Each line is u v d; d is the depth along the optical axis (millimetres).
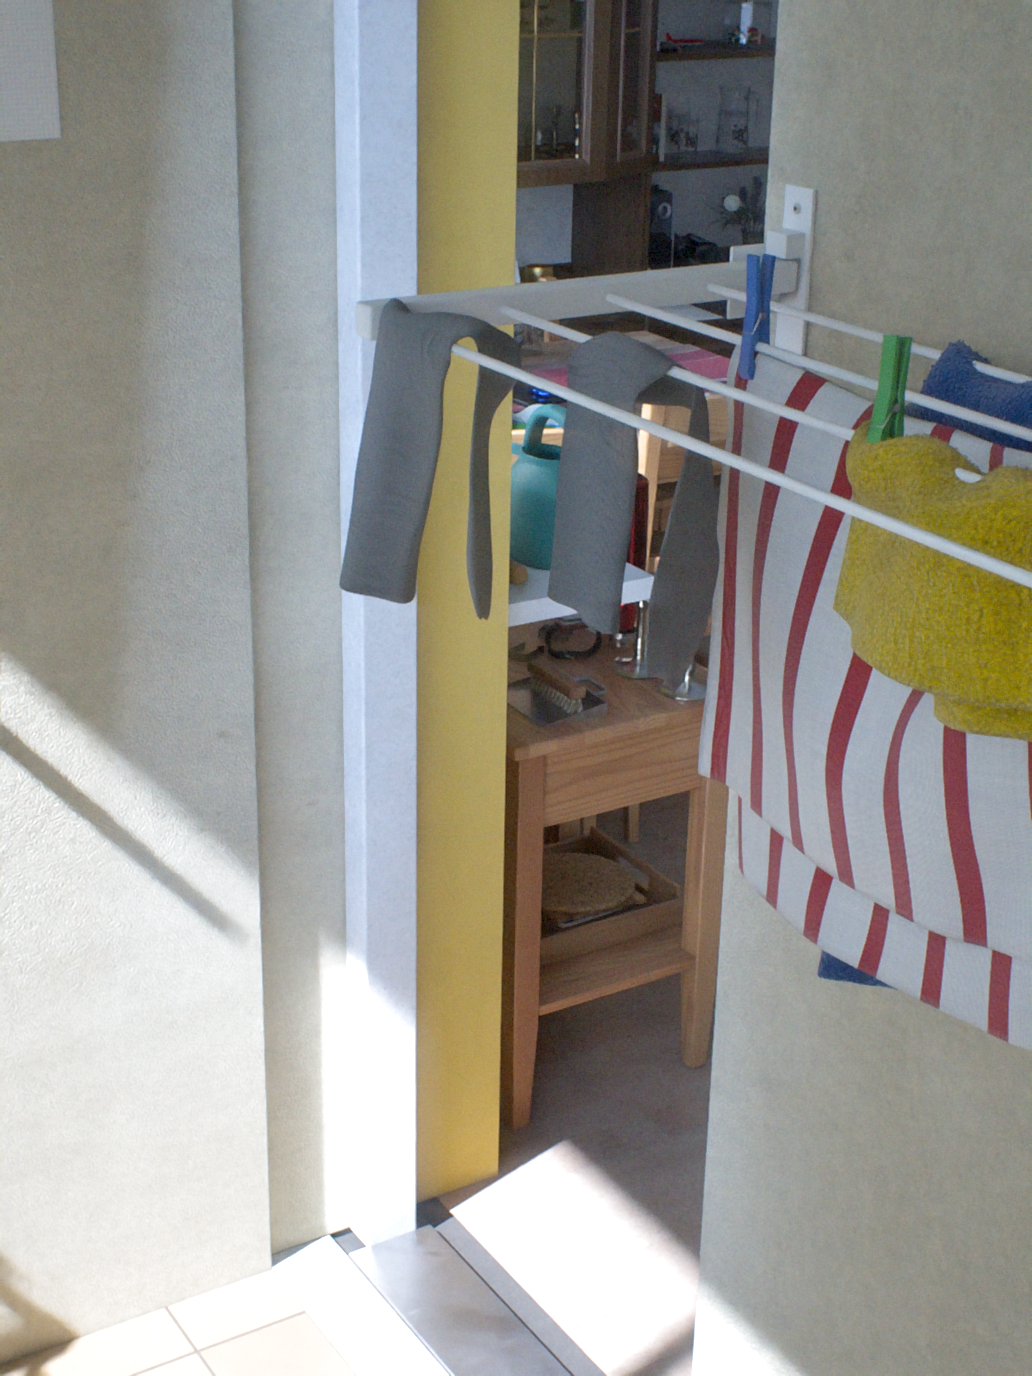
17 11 2027
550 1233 2814
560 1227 2827
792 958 1620
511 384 1294
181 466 2285
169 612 2337
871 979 1294
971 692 1002
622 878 3238
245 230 2260
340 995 2679
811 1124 1639
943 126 1316
